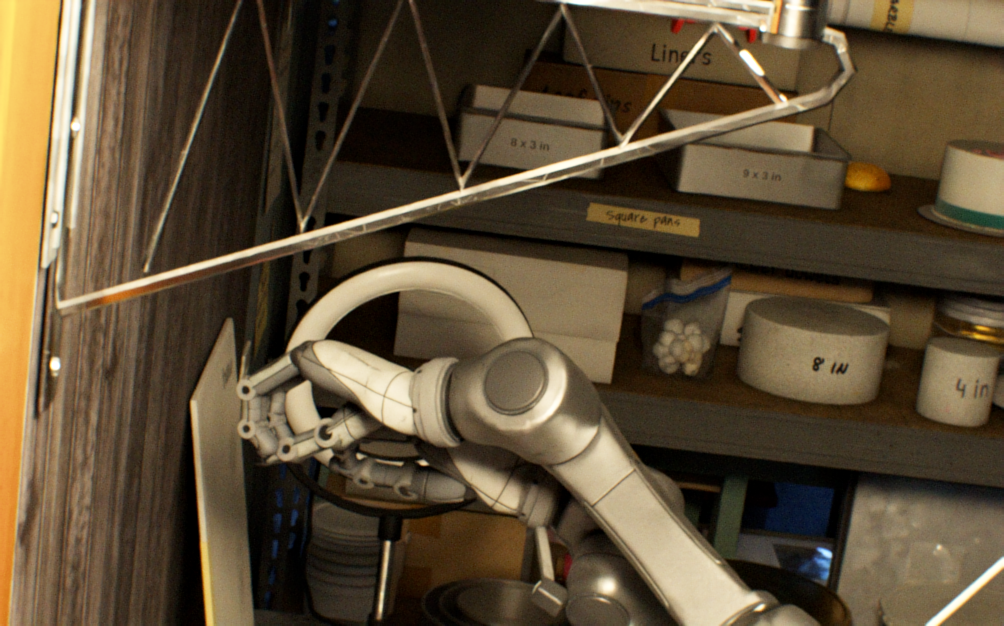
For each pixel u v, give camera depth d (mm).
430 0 3496
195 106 1788
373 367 1733
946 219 3212
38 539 1262
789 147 3396
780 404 3210
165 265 1725
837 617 3413
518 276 3165
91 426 1415
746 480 3725
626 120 3414
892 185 3456
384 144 3245
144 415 1710
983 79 3532
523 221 3108
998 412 3316
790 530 5959
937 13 2976
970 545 3592
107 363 1452
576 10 3372
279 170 2857
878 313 3483
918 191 3435
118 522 1619
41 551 1279
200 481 2044
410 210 1174
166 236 1709
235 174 2221
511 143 3169
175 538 2065
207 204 1987
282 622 2604
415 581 3589
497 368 1678
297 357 1749
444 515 3564
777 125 3387
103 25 1268
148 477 1784
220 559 2148
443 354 3198
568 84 3400
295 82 3019
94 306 1185
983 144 3270
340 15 3035
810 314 3315
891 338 3633
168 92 1605
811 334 3216
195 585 2345
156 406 1779
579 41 1153
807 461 3195
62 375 1279
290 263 3423
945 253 3124
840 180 3177
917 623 3372
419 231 3232
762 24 1147
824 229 3113
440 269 2369
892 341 3634
